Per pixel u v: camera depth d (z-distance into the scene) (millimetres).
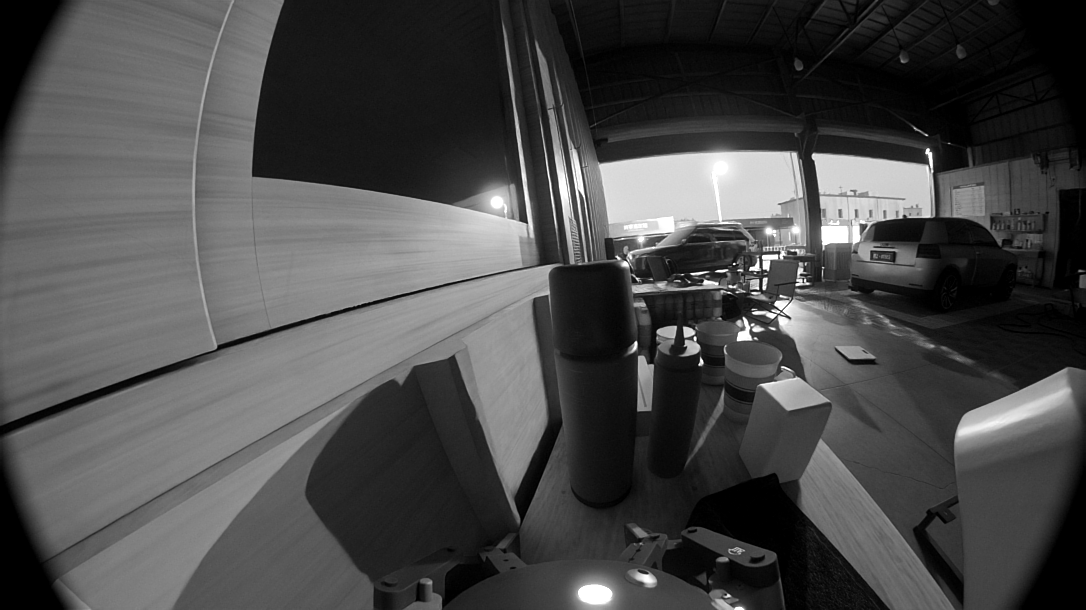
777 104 3180
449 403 142
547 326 354
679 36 3331
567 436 203
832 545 64
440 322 179
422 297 163
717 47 3189
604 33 3599
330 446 72
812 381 1089
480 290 239
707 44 3244
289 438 56
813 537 81
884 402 585
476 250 296
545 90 534
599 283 157
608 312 160
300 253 100
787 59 2560
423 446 126
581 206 923
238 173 58
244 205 65
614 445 180
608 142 4673
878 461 376
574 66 4495
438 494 127
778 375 1275
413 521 102
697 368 189
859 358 999
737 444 228
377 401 103
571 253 636
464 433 148
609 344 162
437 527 117
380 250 160
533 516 202
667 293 1139
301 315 100
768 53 2725
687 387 190
